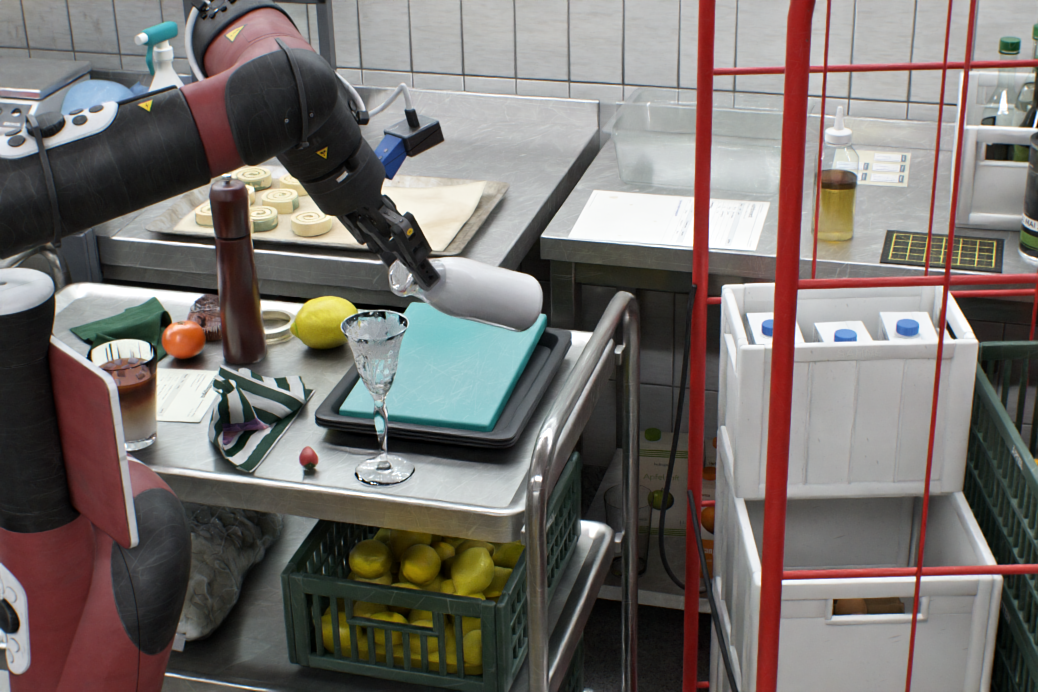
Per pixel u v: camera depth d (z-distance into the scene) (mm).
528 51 3205
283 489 2046
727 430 2360
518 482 2062
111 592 1531
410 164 3038
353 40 3294
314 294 2745
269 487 2050
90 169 1353
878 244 2657
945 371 2170
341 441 2164
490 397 2181
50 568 1498
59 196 1350
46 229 1362
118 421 1387
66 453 1466
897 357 2153
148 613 1539
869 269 2593
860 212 2779
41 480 1463
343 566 2388
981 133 2626
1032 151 2536
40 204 1346
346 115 1589
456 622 2143
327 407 2182
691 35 3105
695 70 3132
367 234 1697
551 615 2348
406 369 2252
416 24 3244
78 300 2578
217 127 1385
